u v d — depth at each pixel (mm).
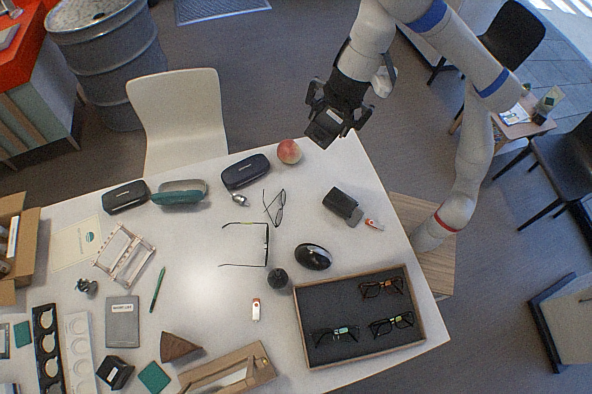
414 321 791
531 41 1642
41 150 1976
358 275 866
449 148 2040
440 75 2401
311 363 764
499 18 1798
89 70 1533
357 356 772
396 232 943
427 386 1369
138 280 856
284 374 757
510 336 1467
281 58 2406
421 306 840
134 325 788
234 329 807
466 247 1712
